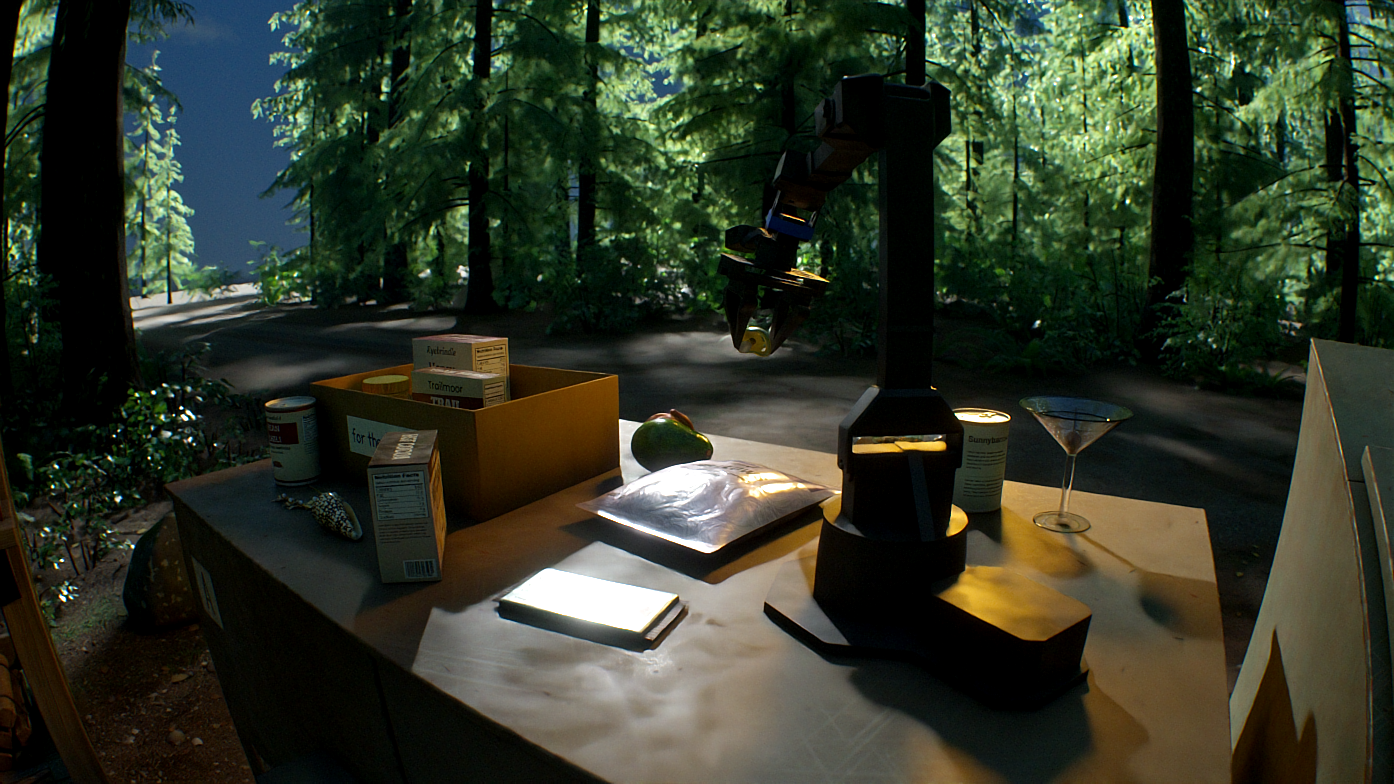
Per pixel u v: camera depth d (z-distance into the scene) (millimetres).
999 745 410
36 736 1164
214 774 1403
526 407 850
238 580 718
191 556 843
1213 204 11771
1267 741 548
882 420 575
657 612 589
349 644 558
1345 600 438
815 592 612
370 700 561
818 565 606
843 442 588
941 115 566
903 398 574
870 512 588
